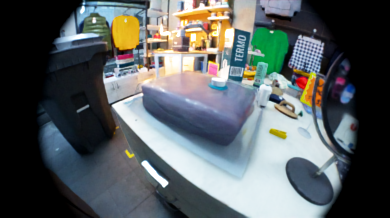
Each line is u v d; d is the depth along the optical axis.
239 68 0.591
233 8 1.378
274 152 0.242
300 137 0.290
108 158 0.921
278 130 0.295
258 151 0.247
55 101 0.495
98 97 0.874
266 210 0.132
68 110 0.615
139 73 2.009
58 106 0.527
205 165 0.215
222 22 1.613
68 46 0.452
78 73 0.613
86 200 0.527
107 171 0.803
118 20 1.316
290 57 1.147
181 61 1.186
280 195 0.150
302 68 1.057
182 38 1.234
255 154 0.239
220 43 1.844
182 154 0.234
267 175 0.191
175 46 1.350
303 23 0.890
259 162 0.220
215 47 1.941
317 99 0.248
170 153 0.234
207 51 1.724
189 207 0.345
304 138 0.285
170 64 2.261
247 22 1.388
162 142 0.258
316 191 0.128
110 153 0.977
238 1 1.264
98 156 0.910
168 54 1.248
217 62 1.675
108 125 1.080
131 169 0.879
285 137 0.279
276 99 0.500
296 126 0.343
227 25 1.595
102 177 0.740
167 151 0.237
